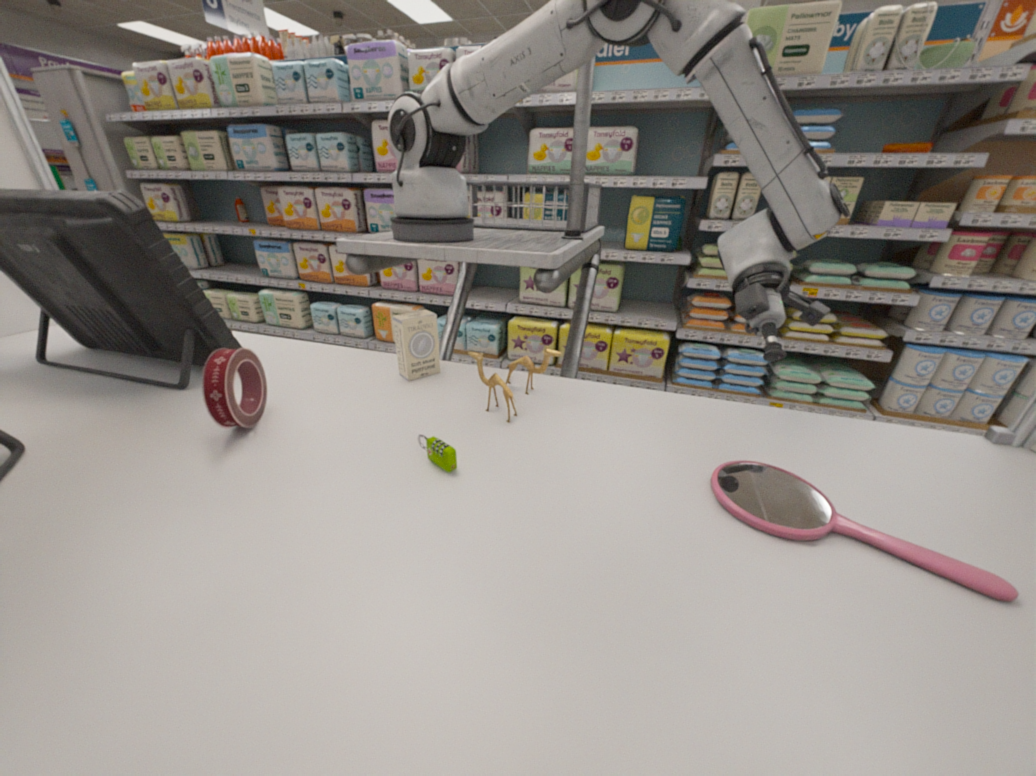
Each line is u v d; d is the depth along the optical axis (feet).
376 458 1.567
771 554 1.187
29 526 1.224
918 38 4.456
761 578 1.112
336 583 1.070
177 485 1.404
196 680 0.855
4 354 2.418
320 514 1.294
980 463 1.621
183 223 8.974
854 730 0.799
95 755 0.740
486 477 1.478
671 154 6.614
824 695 0.854
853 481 1.501
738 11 1.501
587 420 1.861
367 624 0.972
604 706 0.827
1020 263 5.126
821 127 5.048
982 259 5.400
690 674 0.886
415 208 2.508
